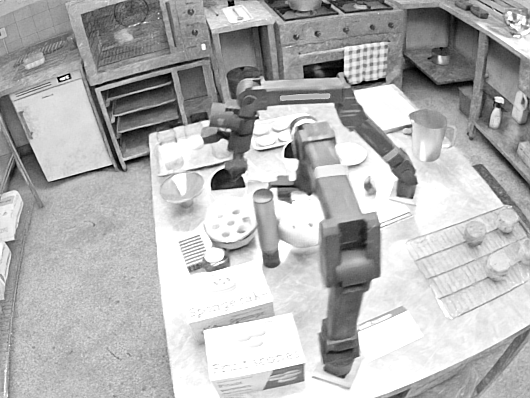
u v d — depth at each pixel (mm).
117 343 2001
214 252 1063
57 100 2630
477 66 2514
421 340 903
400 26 2688
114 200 2830
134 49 2661
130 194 2855
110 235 2586
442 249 1091
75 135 2834
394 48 2797
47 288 2310
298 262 1135
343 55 2768
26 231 2506
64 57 2614
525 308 893
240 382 828
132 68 2544
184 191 1363
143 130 3212
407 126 1507
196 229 1272
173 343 992
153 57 2549
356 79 2825
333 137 733
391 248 1124
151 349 1963
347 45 2723
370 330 948
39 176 3179
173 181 1361
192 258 1160
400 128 1505
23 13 2675
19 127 3287
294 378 857
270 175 1412
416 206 1224
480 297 933
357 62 2741
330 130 745
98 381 1838
